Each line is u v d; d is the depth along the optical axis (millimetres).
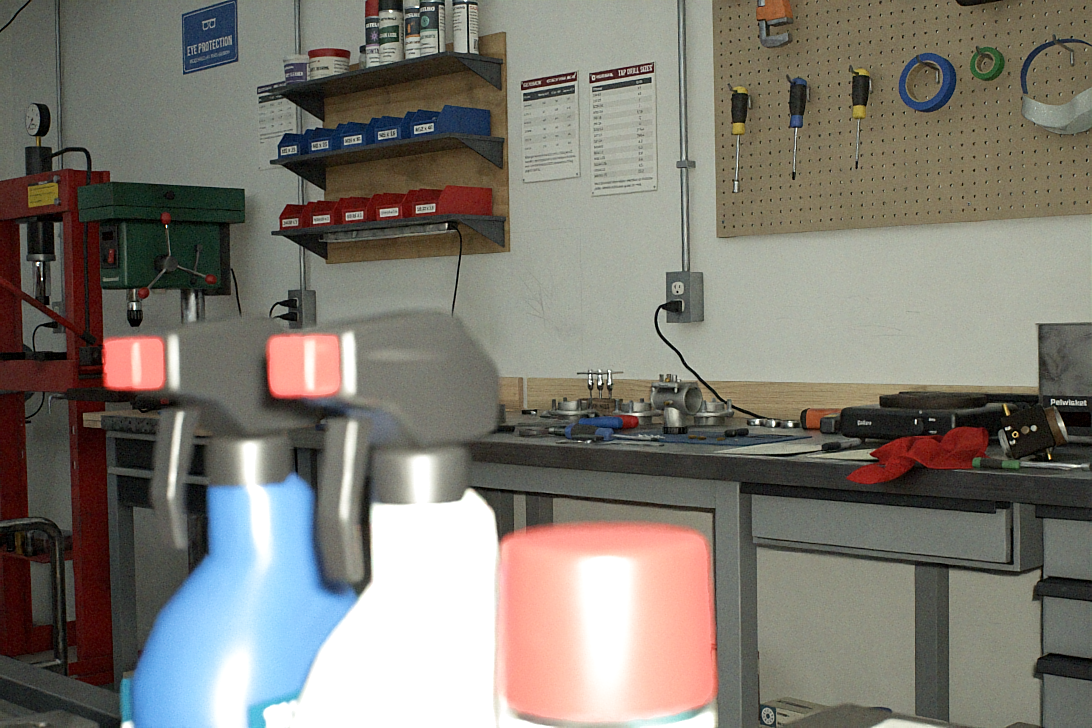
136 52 5044
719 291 3336
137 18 5032
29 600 5072
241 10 4598
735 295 3305
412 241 4046
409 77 3956
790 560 3227
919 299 2982
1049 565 2063
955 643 2952
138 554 5156
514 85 3768
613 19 3525
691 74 3367
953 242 2923
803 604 3207
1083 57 2696
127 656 3983
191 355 552
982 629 2910
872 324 3061
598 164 3570
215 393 562
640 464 2518
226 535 585
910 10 2942
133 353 536
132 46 5061
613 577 417
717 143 3293
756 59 3210
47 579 5642
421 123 3715
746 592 2460
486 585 519
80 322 4598
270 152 4507
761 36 3128
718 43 3280
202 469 3655
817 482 2268
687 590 427
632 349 3524
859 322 3082
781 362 3225
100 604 4655
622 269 3536
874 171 3016
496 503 3776
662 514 3478
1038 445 2172
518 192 3772
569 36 3628
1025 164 2785
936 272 2952
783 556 3240
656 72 3439
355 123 3983
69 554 4718
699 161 3361
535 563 424
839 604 3142
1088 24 2686
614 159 3533
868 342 3069
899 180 2976
